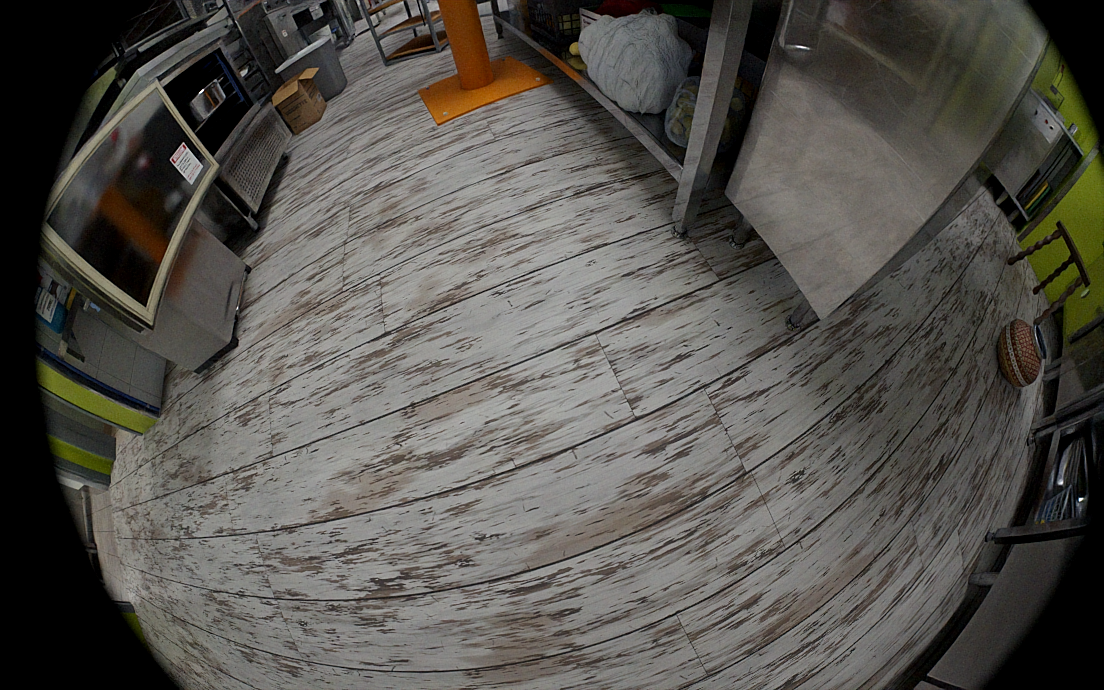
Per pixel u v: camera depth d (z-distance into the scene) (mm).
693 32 627
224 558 387
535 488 535
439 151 974
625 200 812
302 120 1267
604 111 1019
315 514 495
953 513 375
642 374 618
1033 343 349
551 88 1127
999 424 433
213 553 382
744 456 536
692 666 355
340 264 787
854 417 540
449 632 402
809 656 316
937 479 432
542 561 476
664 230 764
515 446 570
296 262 814
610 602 436
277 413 598
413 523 504
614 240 756
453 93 1167
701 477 527
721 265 715
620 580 454
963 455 436
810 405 564
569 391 611
